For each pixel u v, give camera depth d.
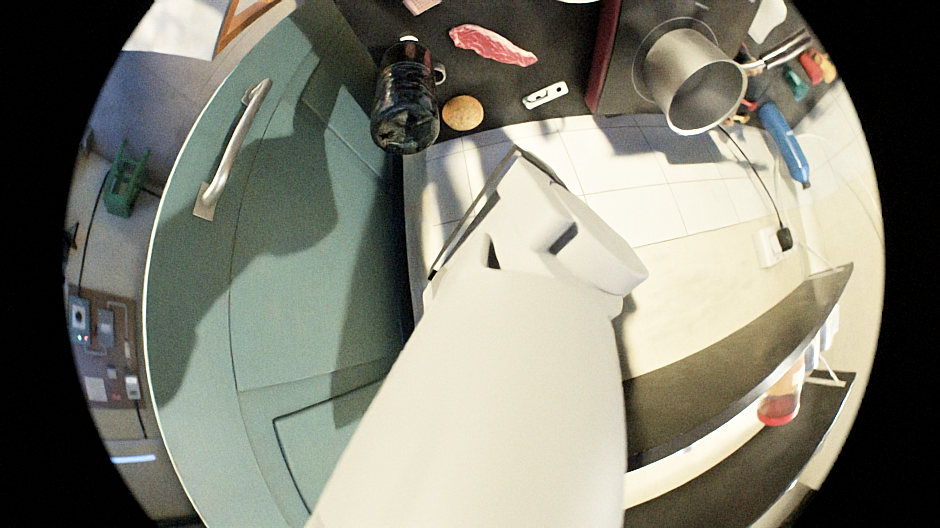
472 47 0.241
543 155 0.403
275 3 0.155
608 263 0.065
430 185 0.437
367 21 0.171
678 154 0.345
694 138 0.340
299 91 0.223
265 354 0.153
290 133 0.211
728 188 0.303
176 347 0.064
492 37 0.226
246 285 0.148
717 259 0.301
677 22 0.111
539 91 0.339
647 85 0.232
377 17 0.170
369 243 0.392
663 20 0.119
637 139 0.371
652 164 0.355
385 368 0.371
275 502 0.081
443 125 0.406
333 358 0.247
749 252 0.277
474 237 0.087
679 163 0.342
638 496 0.235
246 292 0.147
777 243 0.218
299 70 0.213
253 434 0.109
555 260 0.068
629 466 0.127
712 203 0.311
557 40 0.234
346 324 0.290
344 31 0.303
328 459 0.175
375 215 0.427
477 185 0.417
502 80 0.315
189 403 0.059
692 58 0.123
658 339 0.309
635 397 0.236
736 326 0.263
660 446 0.124
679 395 0.187
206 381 0.082
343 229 0.321
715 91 0.174
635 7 0.118
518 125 0.428
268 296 0.173
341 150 0.342
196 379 0.074
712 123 0.208
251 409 0.120
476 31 0.215
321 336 0.237
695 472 0.208
